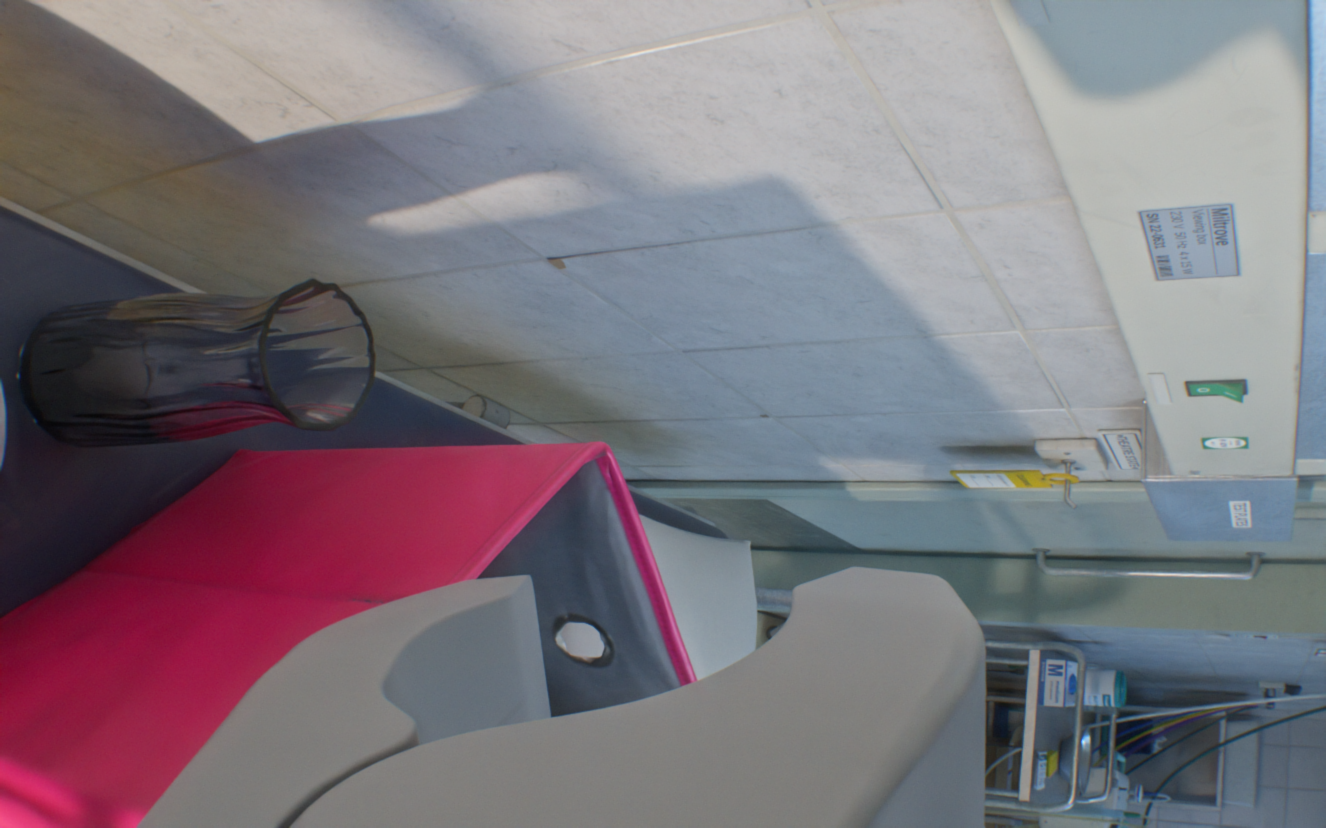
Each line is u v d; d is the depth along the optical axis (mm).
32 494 537
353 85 572
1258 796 4705
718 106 554
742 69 519
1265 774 4719
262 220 769
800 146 584
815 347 896
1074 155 397
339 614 435
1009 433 1069
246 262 858
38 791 375
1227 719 4804
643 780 96
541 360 1030
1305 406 633
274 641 428
